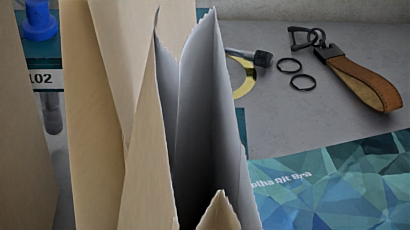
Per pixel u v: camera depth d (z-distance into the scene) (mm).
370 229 553
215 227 188
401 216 564
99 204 341
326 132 644
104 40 275
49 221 546
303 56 734
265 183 592
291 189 588
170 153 248
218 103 250
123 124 297
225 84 226
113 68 285
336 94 686
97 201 338
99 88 308
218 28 238
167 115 242
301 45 736
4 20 464
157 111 210
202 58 252
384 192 585
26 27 545
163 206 193
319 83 699
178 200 270
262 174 599
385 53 741
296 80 703
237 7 801
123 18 294
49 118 602
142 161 237
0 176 450
